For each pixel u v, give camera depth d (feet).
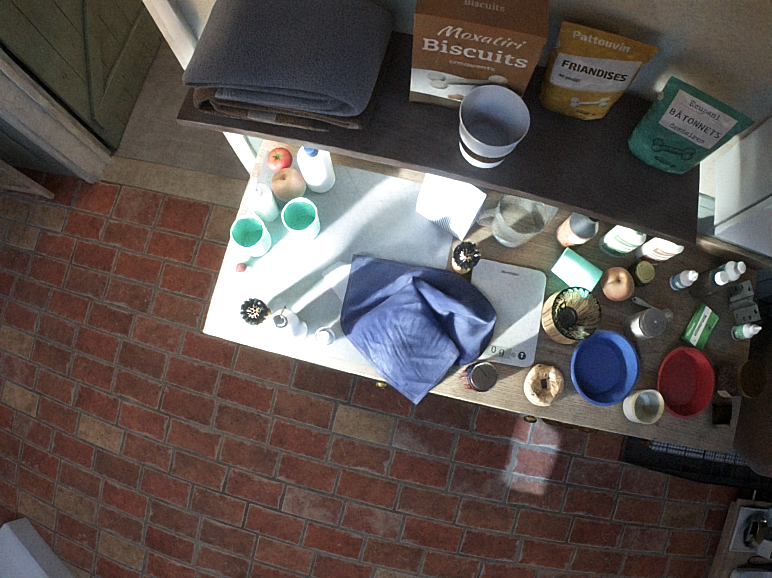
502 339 3.951
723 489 6.433
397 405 6.717
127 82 7.011
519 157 2.472
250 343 4.026
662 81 2.375
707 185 3.222
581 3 2.057
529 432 6.641
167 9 2.666
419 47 2.052
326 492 6.556
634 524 6.408
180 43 3.040
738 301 3.870
